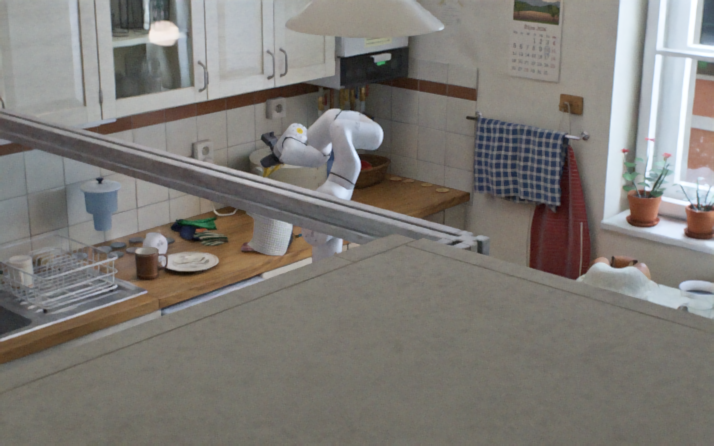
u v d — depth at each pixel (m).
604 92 4.376
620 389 0.484
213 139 4.554
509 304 0.574
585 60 4.400
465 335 0.536
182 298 3.796
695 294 3.978
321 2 2.367
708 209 4.275
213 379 0.489
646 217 4.396
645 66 4.415
